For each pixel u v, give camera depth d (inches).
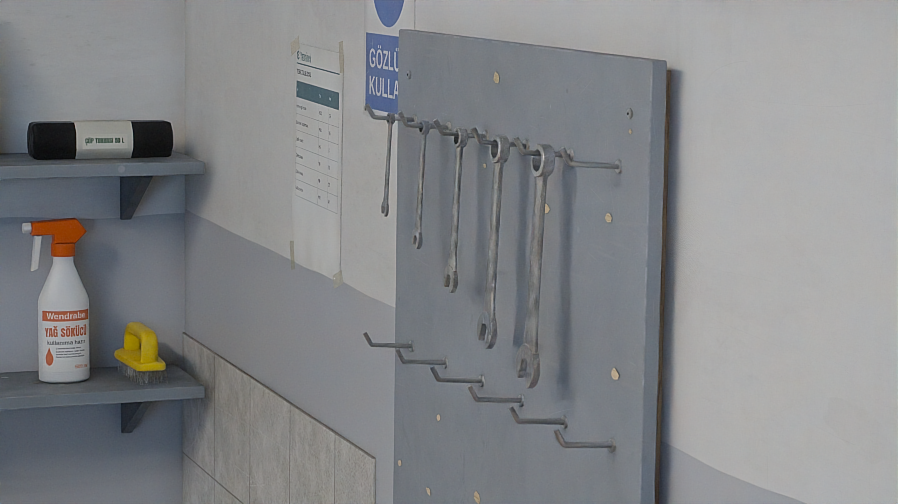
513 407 85.86
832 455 70.70
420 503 102.21
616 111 81.54
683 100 79.34
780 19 72.78
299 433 122.80
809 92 71.23
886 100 67.07
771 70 73.44
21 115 140.52
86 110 141.94
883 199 67.41
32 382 139.05
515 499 91.71
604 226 82.84
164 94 143.59
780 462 73.79
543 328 88.43
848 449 69.79
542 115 87.78
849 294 69.41
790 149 72.47
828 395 70.80
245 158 131.52
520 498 91.22
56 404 135.68
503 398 90.34
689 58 78.80
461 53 95.55
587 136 83.95
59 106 141.30
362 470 113.03
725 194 76.68
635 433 81.00
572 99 85.09
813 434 71.75
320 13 117.40
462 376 96.76
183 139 144.42
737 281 76.10
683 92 79.32
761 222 74.42
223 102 135.54
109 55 142.00
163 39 143.10
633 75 80.12
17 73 140.09
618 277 81.87
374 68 109.62
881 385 67.88
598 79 82.87
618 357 82.11
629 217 80.84
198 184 141.67
